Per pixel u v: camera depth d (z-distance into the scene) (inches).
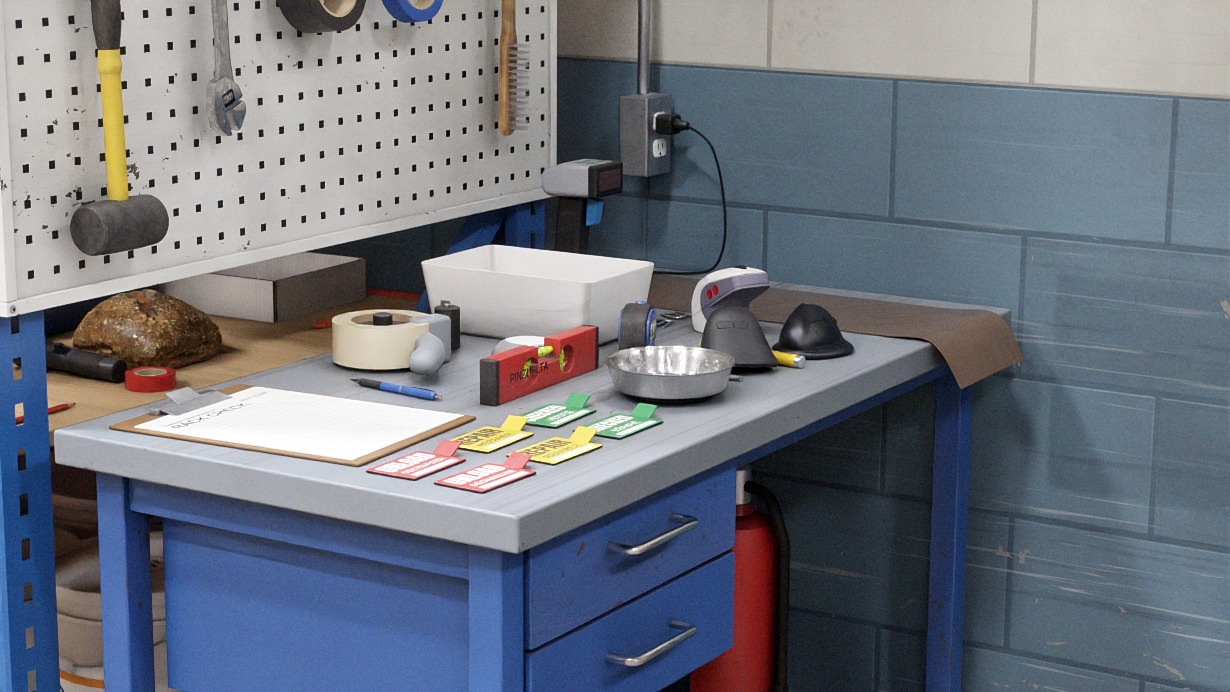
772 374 109.28
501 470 91.75
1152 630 125.54
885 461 132.27
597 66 137.69
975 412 128.75
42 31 97.32
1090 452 125.59
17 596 100.88
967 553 130.55
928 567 132.00
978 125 125.64
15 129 96.67
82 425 98.79
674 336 117.53
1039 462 127.26
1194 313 121.17
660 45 135.18
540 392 105.34
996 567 129.76
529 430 98.52
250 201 109.80
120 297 119.00
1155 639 125.54
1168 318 121.96
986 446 128.76
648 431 98.50
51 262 99.31
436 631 92.64
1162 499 123.91
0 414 98.76
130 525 98.78
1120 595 126.15
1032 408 126.91
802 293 128.86
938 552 127.10
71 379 115.88
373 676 94.81
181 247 106.11
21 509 150.59
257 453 94.49
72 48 98.88
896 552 132.91
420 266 147.26
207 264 107.52
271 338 125.77
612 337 115.78
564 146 139.92
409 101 119.45
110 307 118.78
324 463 93.05
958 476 125.71
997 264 126.49
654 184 137.06
